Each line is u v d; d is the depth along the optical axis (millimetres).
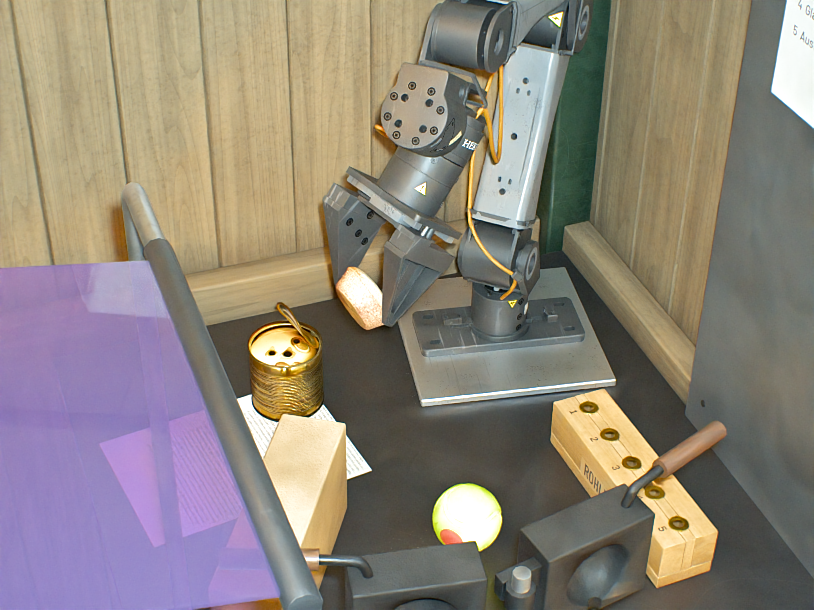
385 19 1619
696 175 1541
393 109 1234
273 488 700
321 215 1742
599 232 1803
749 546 1416
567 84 1689
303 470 1330
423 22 1639
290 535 672
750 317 1397
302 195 1716
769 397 1393
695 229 1568
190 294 822
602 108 1722
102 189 1615
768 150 1305
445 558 1066
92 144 1578
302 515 1284
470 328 1652
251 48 1580
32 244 1623
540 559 1076
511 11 1323
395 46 1644
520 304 1620
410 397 1590
